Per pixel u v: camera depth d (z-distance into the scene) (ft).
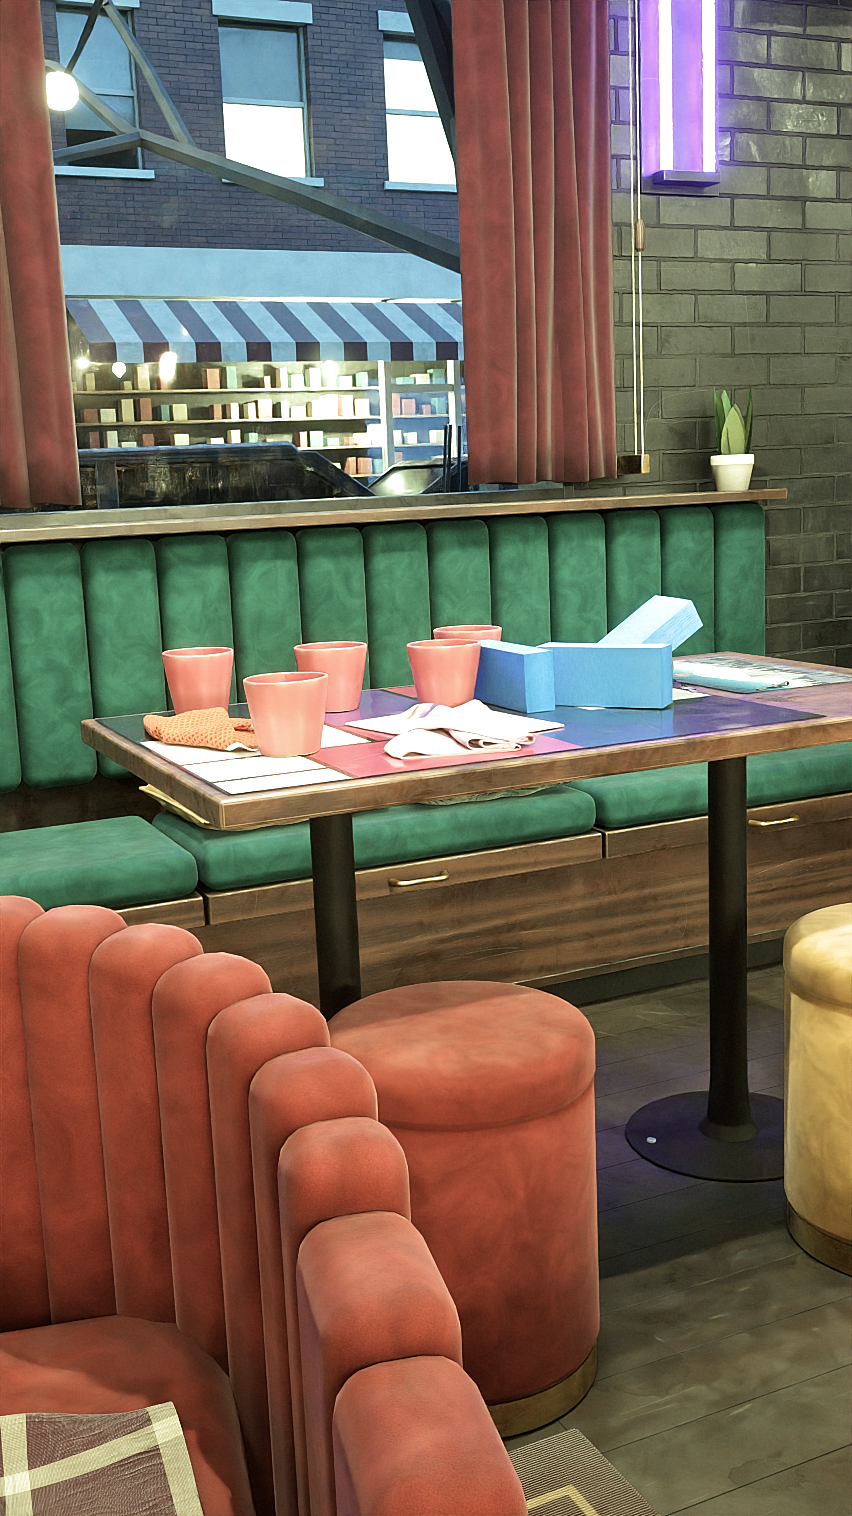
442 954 9.392
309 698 6.021
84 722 7.300
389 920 9.197
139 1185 3.757
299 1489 3.335
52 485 9.521
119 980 3.667
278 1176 3.221
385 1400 2.596
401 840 9.041
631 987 10.253
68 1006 3.743
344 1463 2.563
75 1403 3.494
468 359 10.682
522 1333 5.515
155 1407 3.358
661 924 10.080
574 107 10.723
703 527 11.675
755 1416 5.650
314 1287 2.912
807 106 11.928
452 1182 5.365
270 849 8.701
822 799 10.379
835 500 12.624
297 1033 3.474
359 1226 3.048
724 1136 7.887
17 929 3.785
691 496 11.391
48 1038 3.773
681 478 11.941
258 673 10.297
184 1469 3.181
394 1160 3.167
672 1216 7.181
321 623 10.440
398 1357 2.735
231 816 5.341
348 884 6.749
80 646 9.760
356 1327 2.742
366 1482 2.445
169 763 6.083
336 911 6.743
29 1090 3.843
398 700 7.506
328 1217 3.114
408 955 9.290
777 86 11.783
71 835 9.047
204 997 3.554
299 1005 3.538
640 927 10.009
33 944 3.750
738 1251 6.837
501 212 10.552
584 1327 5.736
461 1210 5.384
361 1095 3.336
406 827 9.063
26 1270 3.916
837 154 12.117
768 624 12.519
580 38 10.631
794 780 10.256
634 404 11.394
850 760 10.470
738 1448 5.471
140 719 7.252
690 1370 5.954
